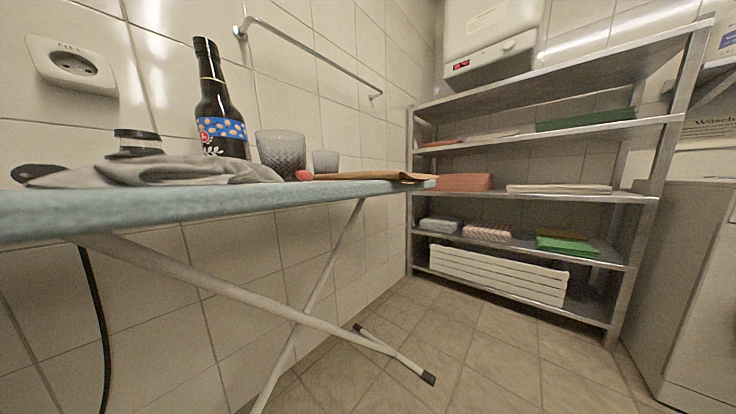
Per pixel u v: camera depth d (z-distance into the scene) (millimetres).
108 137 326
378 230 976
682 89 512
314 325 375
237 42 447
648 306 609
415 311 926
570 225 983
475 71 896
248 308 531
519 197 783
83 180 122
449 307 947
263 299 295
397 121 1000
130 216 97
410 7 976
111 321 350
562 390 571
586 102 872
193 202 114
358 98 768
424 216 1415
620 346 711
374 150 880
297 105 575
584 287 914
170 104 376
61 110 291
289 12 528
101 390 350
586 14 827
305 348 700
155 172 129
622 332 725
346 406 544
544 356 679
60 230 83
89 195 88
